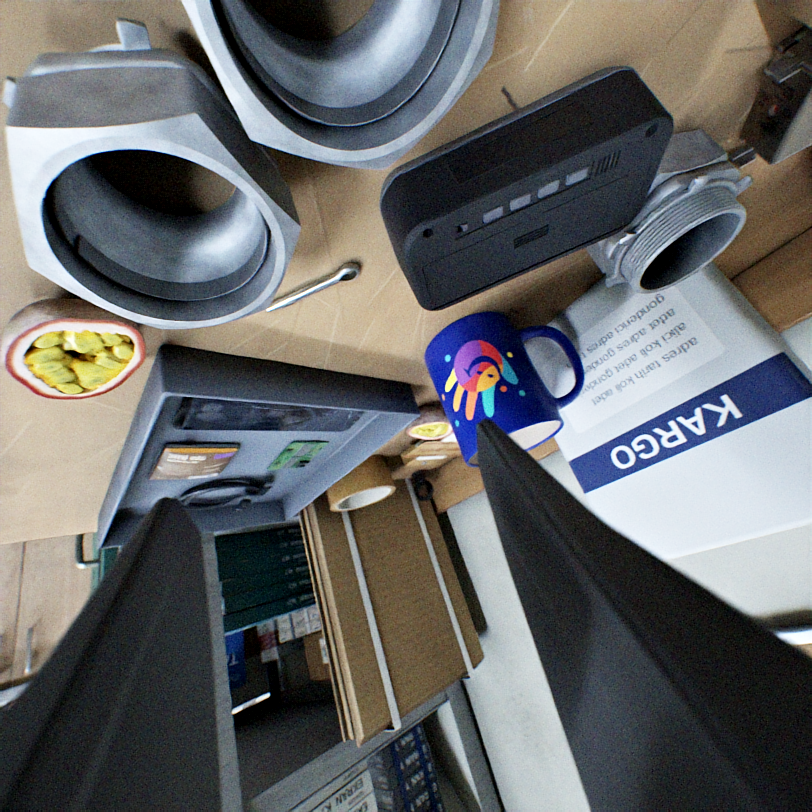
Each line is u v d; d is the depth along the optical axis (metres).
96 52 0.101
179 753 0.056
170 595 0.060
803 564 0.363
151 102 0.093
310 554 0.541
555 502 0.054
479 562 0.644
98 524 0.388
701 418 0.259
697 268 0.234
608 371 0.307
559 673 0.062
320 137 0.107
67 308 0.162
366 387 0.319
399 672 0.490
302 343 0.263
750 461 0.239
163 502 0.066
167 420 0.285
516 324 0.333
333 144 0.108
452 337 0.294
